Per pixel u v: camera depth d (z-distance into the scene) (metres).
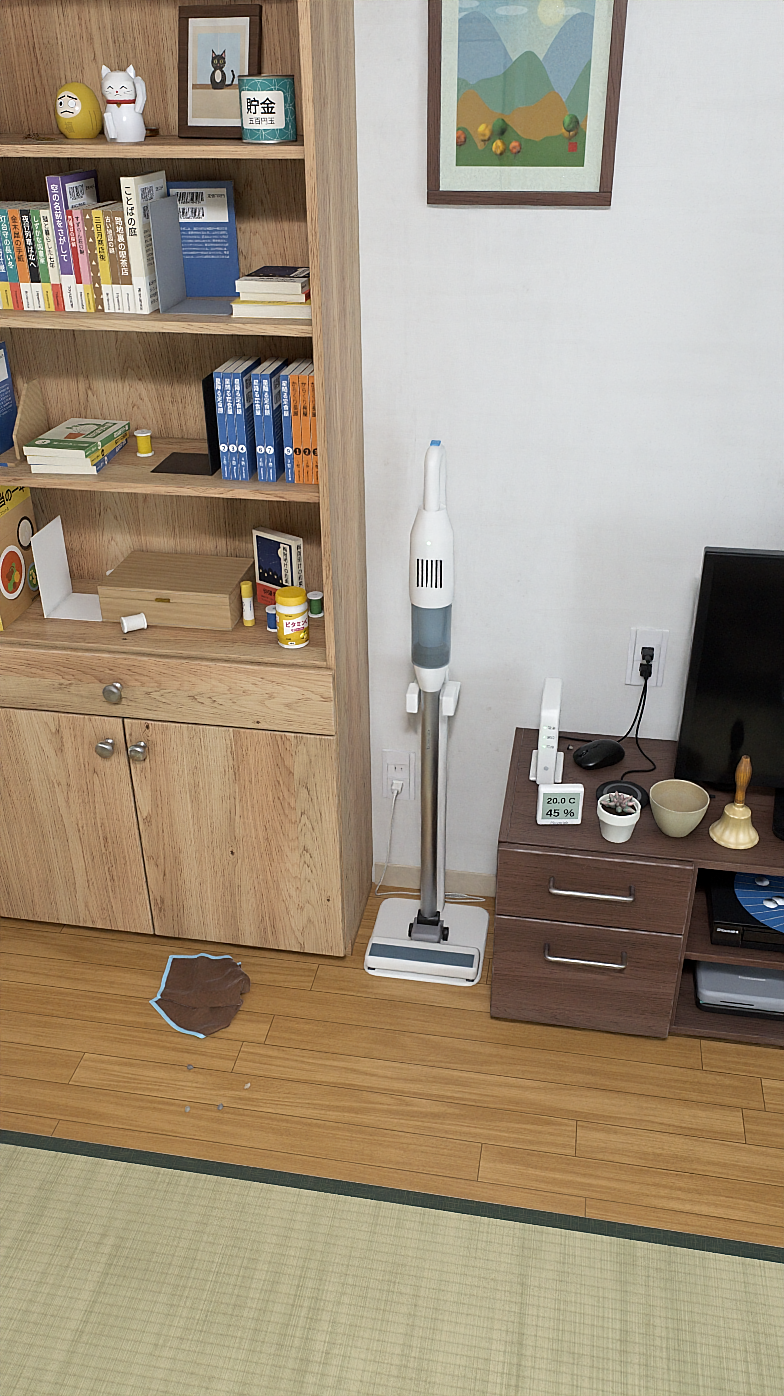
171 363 1.993
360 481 2.009
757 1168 1.856
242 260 1.884
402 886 2.490
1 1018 2.161
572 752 2.161
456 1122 1.940
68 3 1.741
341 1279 1.693
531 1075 2.028
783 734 1.884
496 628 2.147
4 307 1.790
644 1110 1.959
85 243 1.715
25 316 1.736
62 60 1.782
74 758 2.099
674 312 1.813
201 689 1.972
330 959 2.294
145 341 1.982
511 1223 1.771
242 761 2.033
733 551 1.753
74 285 1.751
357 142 1.773
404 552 2.103
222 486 1.819
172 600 2.021
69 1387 1.559
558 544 2.042
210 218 1.811
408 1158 1.878
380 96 1.736
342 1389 1.553
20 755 2.118
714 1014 2.080
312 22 1.466
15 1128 1.938
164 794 2.103
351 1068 2.046
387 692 2.260
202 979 2.228
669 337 1.834
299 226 1.841
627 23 1.633
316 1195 1.818
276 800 2.063
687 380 1.862
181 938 2.353
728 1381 1.559
